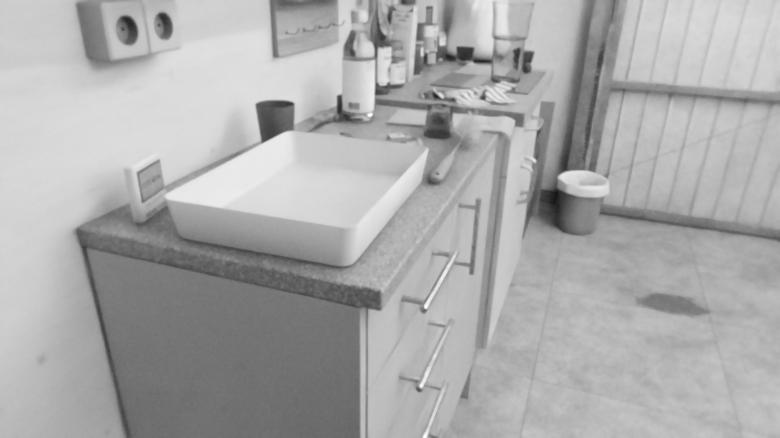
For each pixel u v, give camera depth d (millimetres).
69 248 781
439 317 1117
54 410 803
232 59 1055
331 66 1447
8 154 676
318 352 720
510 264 2041
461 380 1557
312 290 682
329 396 745
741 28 2653
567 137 3141
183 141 964
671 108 2893
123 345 851
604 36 2803
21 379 744
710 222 3008
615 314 2259
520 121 1444
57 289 773
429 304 810
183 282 753
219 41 1011
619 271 2585
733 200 2967
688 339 2117
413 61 1783
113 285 803
